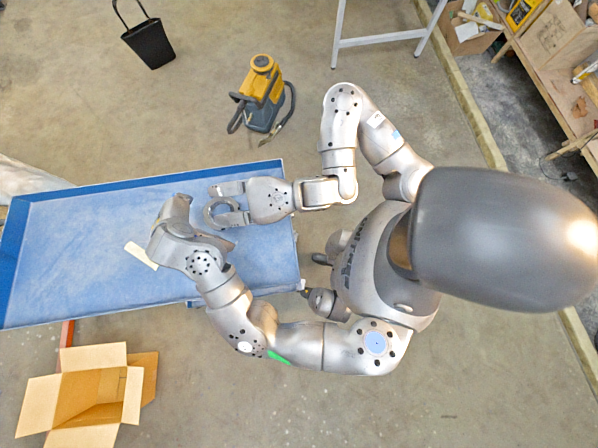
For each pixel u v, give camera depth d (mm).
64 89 1889
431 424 1177
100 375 1253
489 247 141
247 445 1158
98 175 1640
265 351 326
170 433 1176
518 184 149
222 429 1179
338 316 692
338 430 1173
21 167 768
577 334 1249
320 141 361
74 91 1882
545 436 1157
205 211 550
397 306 291
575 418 1179
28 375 1262
